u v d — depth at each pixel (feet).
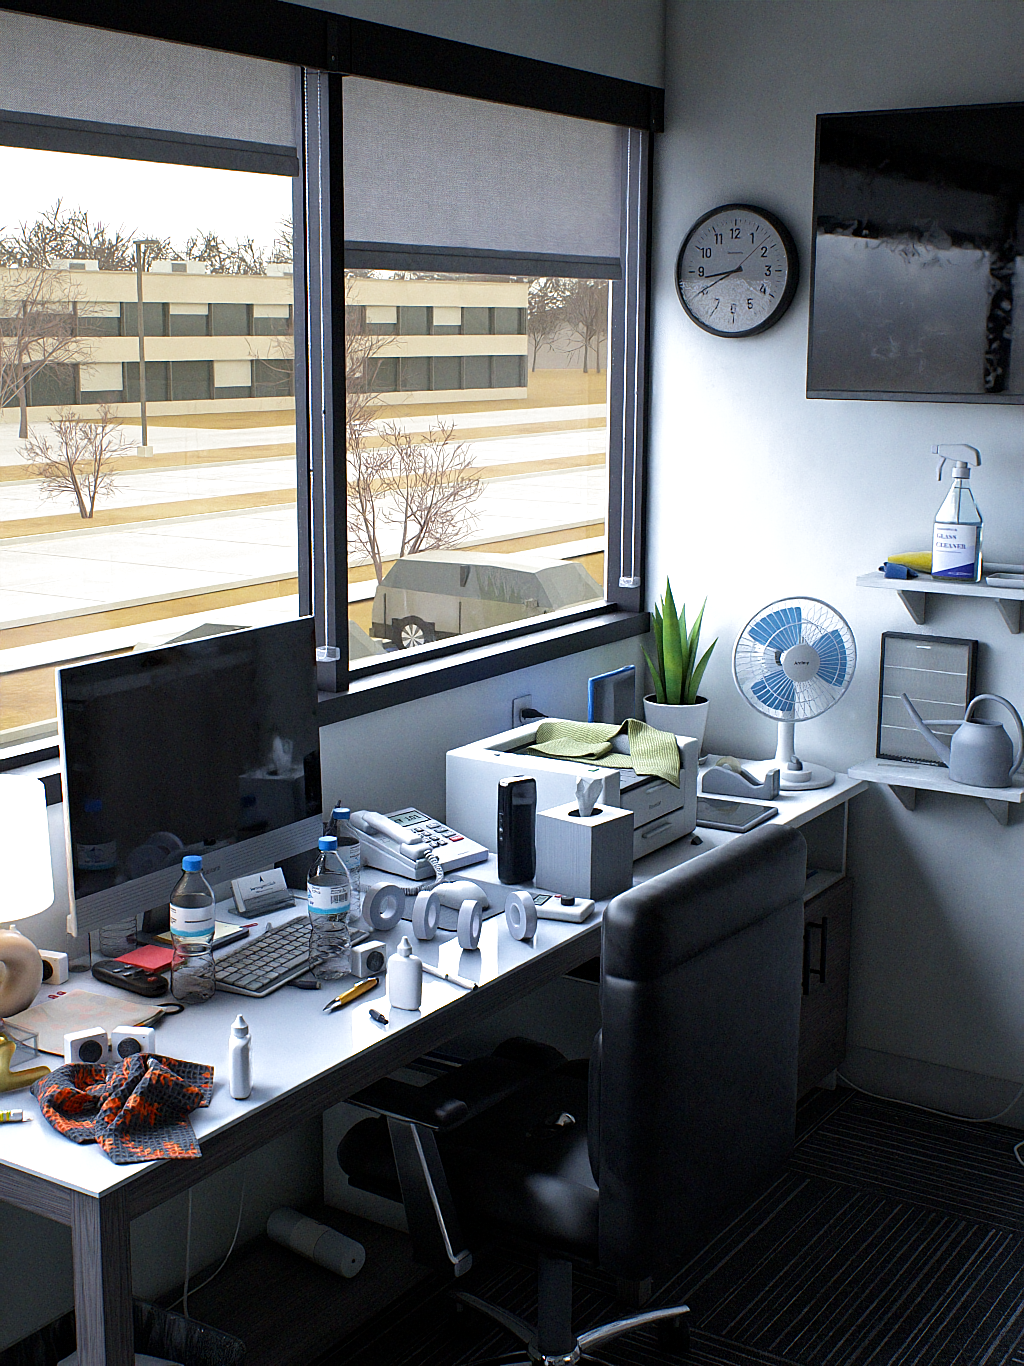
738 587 13.179
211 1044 7.756
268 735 9.224
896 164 11.625
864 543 12.601
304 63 9.594
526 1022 10.752
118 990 8.376
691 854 10.904
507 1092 9.138
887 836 12.855
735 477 13.053
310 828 9.574
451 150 11.145
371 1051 7.817
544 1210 7.972
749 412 12.914
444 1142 8.589
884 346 11.859
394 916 9.247
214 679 8.849
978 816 12.466
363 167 10.440
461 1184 8.224
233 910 9.519
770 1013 8.416
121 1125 6.803
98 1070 7.330
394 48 10.224
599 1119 7.795
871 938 13.047
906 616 12.519
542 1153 8.387
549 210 12.156
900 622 12.550
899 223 11.675
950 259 11.534
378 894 9.149
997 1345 9.971
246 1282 9.859
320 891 8.406
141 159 8.944
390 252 10.714
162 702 8.555
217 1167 7.026
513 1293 10.481
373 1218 10.528
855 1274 10.709
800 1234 11.175
